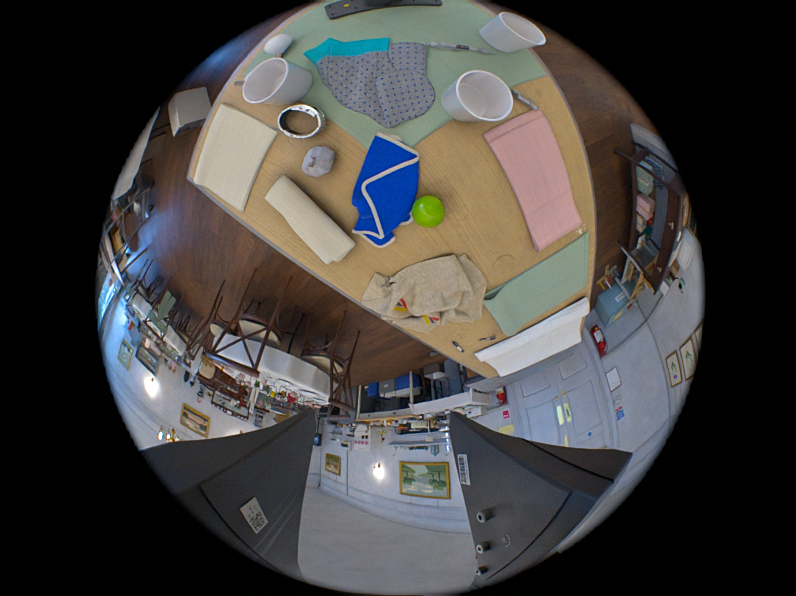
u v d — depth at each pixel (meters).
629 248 0.878
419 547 0.817
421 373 2.880
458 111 0.173
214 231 1.026
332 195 0.325
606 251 1.203
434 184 0.317
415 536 1.169
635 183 0.405
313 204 0.306
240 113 0.144
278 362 1.213
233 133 0.172
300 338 2.222
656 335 0.737
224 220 0.983
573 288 0.522
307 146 0.245
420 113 0.214
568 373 1.942
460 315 0.561
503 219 0.363
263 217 0.337
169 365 1.843
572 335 0.787
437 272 0.470
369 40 0.090
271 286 1.536
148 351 1.352
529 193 0.305
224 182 0.245
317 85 0.156
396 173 0.297
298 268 1.403
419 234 0.398
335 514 1.815
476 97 0.177
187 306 1.766
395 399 3.846
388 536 1.179
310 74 0.129
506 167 0.272
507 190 0.313
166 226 0.779
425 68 0.141
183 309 1.833
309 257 0.431
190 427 1.643
